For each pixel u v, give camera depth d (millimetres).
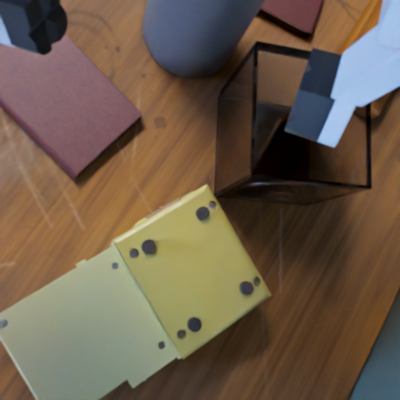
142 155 289
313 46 336
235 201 302
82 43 289
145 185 287
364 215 327
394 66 86
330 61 107
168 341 238
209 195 252
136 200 284
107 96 279
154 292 236
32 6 115
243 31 260
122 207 281
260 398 287
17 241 262
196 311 241
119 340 233
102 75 280
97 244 274
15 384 251
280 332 297
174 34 257
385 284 324
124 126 279
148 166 289
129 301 237
